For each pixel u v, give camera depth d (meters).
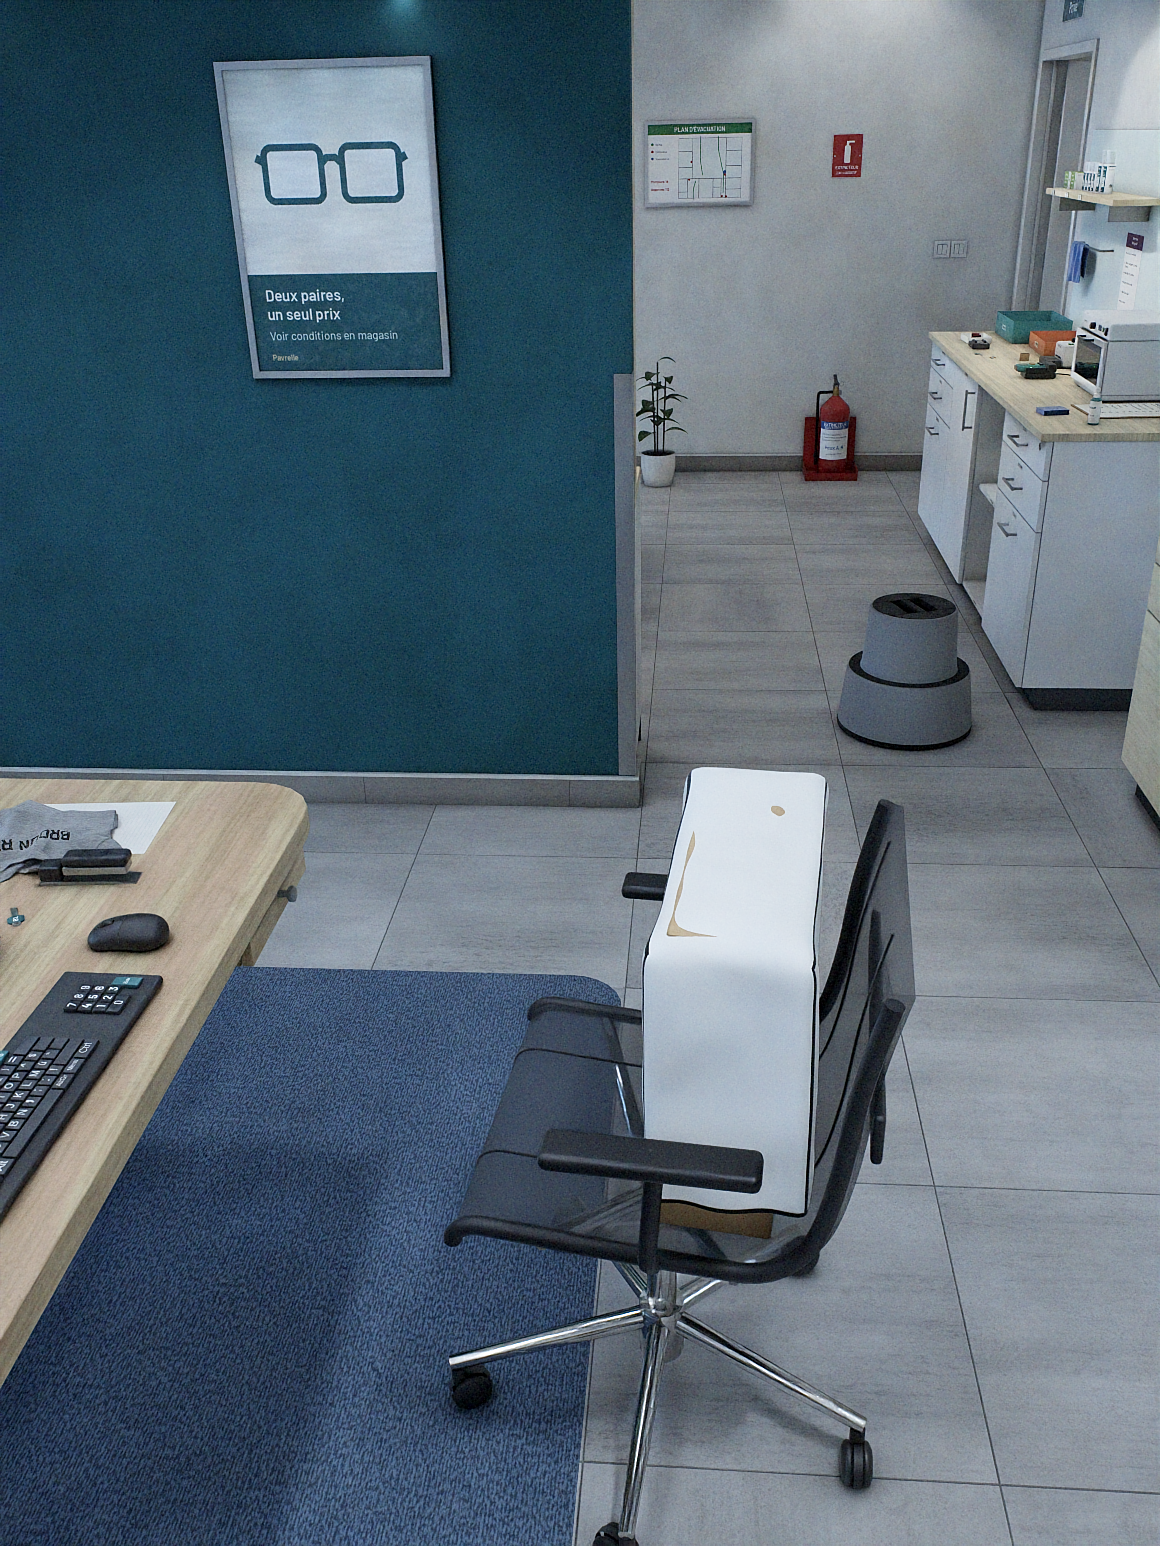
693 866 1.584
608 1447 1.947
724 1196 1.578
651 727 4.292
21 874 2.019
